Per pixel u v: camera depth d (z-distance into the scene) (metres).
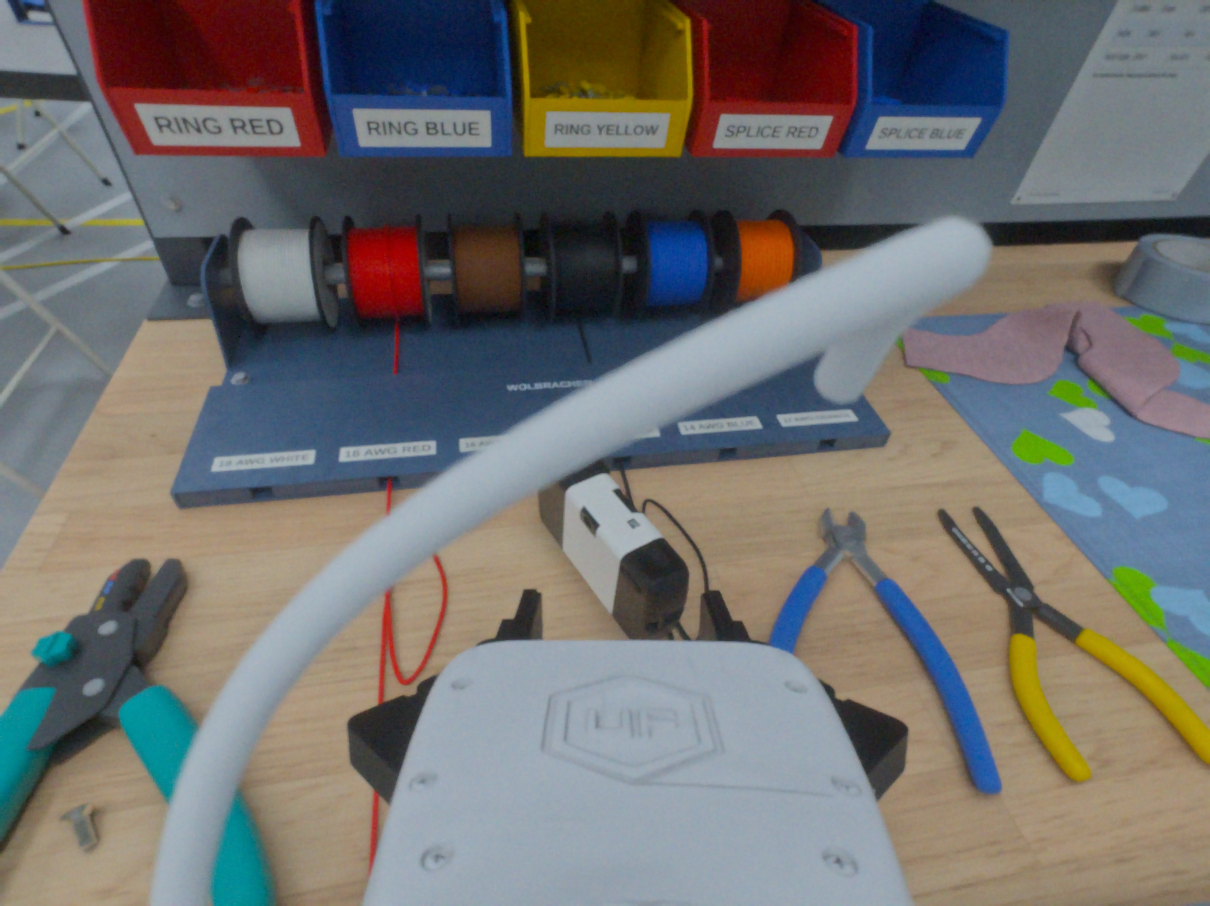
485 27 0.466
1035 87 0.593
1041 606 0.382
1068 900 0.280
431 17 0.456
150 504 0.399
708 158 0.580
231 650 0.335
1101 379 0.557
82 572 0.362
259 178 0.522
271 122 0.376
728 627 0.218
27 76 1.328
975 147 0.474
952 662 0.346
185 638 0.338
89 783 0.286
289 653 0.057
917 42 0.525
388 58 0.469
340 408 0.453
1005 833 0.297
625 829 0.112
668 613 0.330
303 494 0.409
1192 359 0.604
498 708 0.150
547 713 0.148
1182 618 0.390
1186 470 0.489
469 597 0.368
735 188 0.605
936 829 0.296
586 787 0.122
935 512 0.441
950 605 0.386
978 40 0.465
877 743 0.172
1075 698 0.348
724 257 0.557
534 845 0.109
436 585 0.372
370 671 0.332
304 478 0.404
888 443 0.490
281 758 0.298
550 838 0.110
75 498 0.399
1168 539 0.436
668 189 0.593
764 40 0.507
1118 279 0.694
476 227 0.512
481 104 0.389
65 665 0.306
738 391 0.499
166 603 0.339
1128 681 0.358
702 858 0.106
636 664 0.168
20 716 0.285
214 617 0.347
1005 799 0.308
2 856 0.266
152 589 0.343
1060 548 0.425
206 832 0.063
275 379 0.490
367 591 0.055
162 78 0.419
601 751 0.134
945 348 0.583
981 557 0.408
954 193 0.652
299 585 0.365
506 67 0.384
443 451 0.430
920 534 0.426
